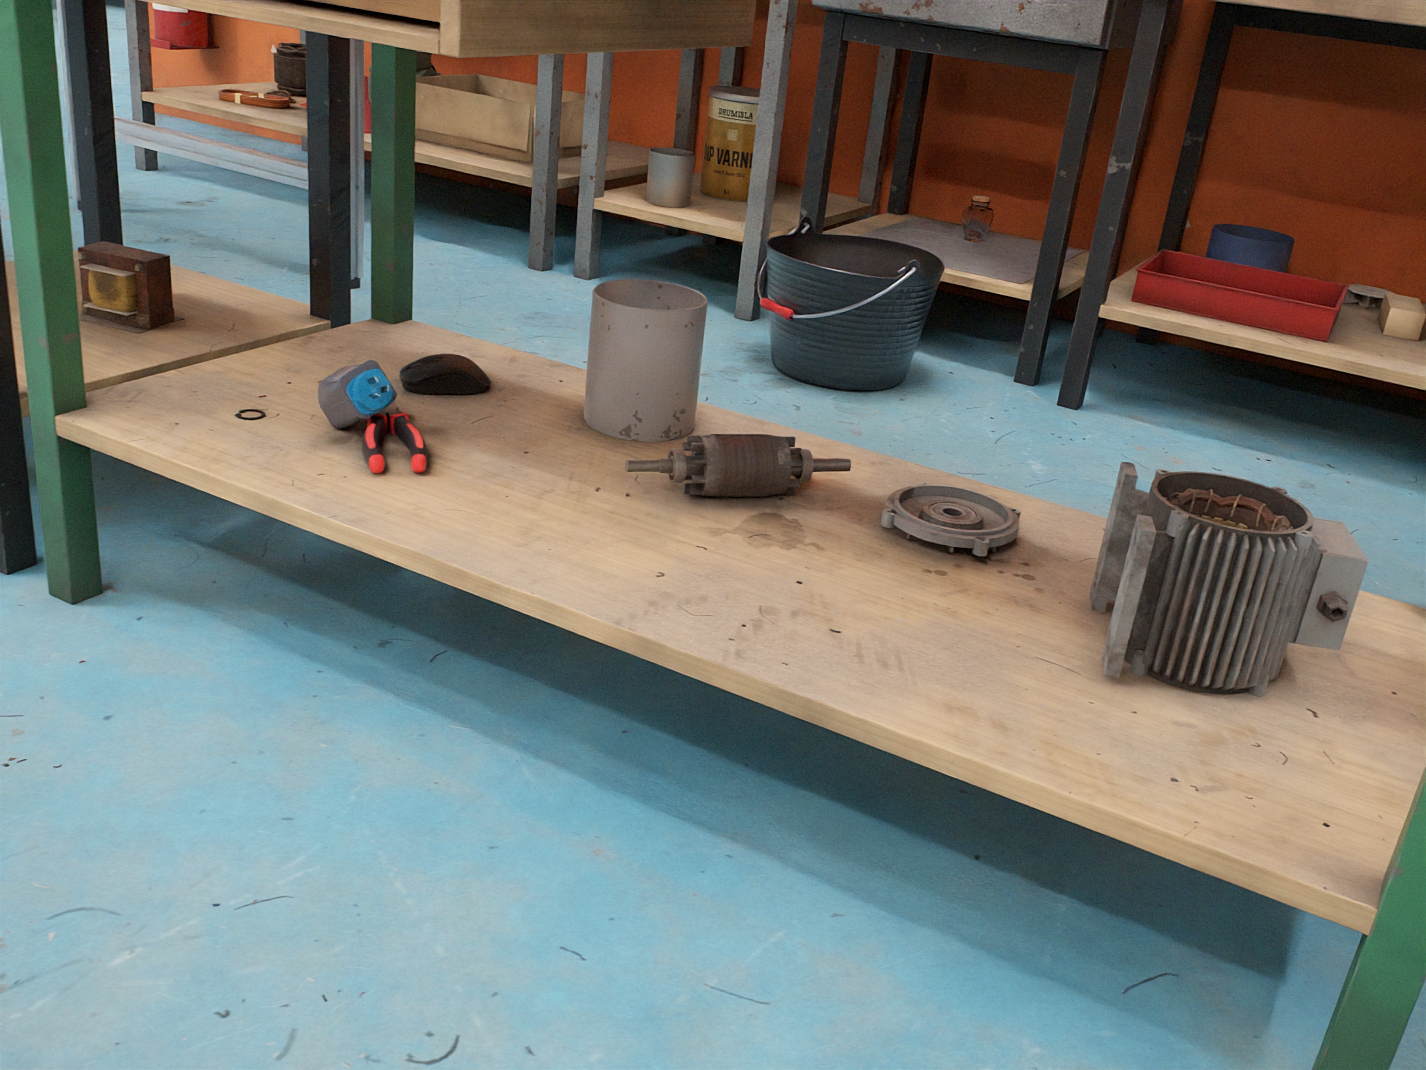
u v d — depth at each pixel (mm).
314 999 1017
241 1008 1001
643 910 1146
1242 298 2427
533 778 1301
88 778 1228
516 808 1255
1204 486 1191
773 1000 1066
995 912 1192
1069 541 1397
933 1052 1034
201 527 1713
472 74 3497
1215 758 1040
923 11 2479
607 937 1111
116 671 1393
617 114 3590
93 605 1509
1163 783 1000
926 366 2704
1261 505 1157
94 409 1442
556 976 1065
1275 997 1131
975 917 1183
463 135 3215
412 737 1342
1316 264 2883
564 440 1506
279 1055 965
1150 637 1128
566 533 1285
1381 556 2044
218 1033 977
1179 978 1139
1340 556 1094
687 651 1104
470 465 1412
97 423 1408
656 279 3112
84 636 1448
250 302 1923
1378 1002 908
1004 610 1234
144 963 1031
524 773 1306
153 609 1515
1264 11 2741
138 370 1627
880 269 2668
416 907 1120
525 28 1142
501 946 1089
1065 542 1393
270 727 1331
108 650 1428
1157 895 1238
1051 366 2800
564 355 2519
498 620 1576
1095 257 2440
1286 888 916
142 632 1468
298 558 1664
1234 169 2904
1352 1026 922
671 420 1528
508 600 1182
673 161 2918
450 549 1228
